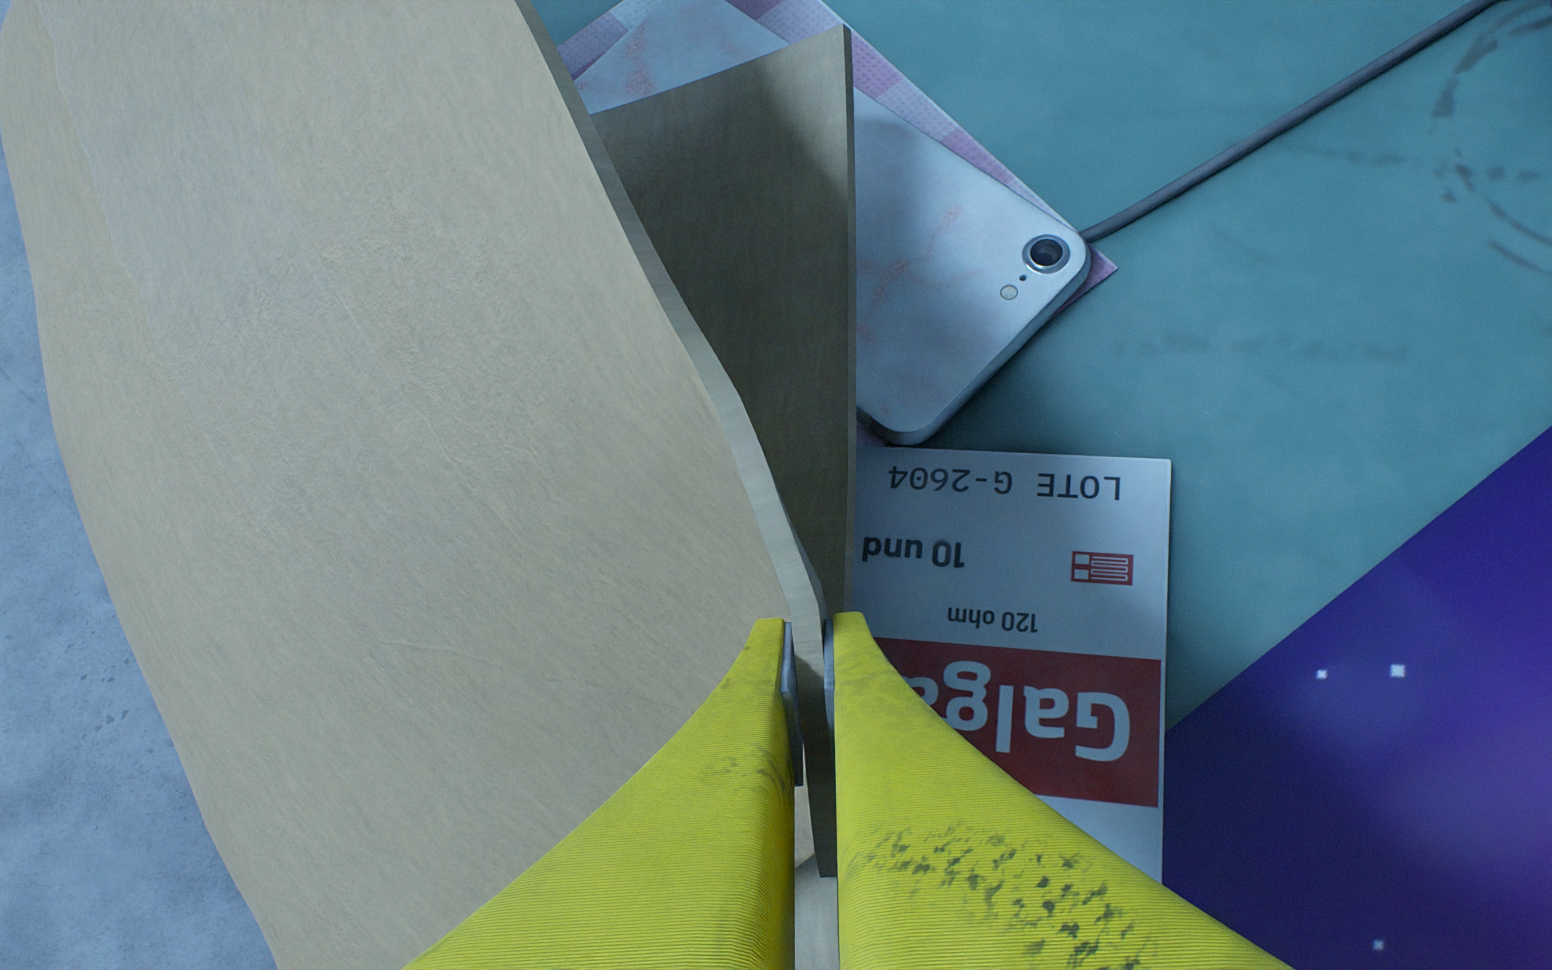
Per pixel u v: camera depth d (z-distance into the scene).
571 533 0.187
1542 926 0.228
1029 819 0.112
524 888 0.111
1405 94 0.291
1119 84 0.303
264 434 0.221
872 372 0.277
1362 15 0.300
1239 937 0.098
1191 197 0.290
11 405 1.448
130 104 0.245
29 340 1.476
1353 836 0.237
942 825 0.112
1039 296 0.277
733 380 0.262
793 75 0.267
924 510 0.270
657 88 0.312
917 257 0.285
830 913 0.226
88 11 0.259
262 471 0.223
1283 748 0.245
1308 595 0.255
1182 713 0.251
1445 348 0.269
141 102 0.242
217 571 0.236
